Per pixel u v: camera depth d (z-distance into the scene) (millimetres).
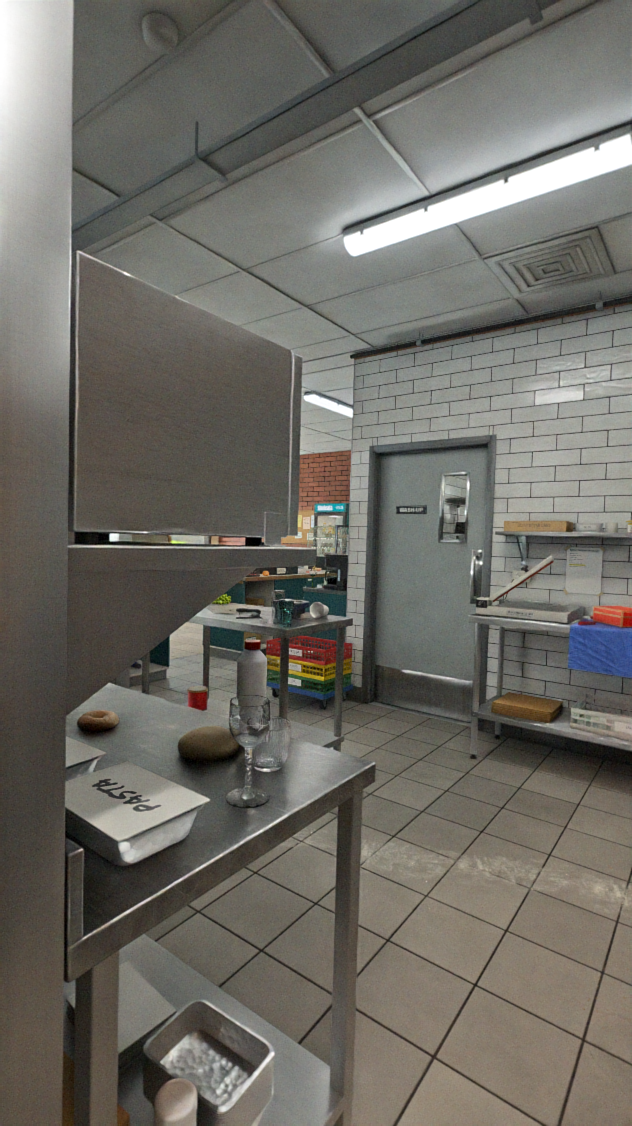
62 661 552
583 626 3051
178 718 1321
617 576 3471
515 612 3298
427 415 4213
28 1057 543
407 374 4307
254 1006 1582
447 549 4216
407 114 2035
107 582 702
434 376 4177
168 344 714
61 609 549
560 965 1770
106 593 702
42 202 515
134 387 676
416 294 3504
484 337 3944
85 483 631
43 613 534
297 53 1793
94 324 630
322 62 1817
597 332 3515
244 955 1774
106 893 668
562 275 3156
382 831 2561
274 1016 1550
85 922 617
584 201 2516
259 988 1645
